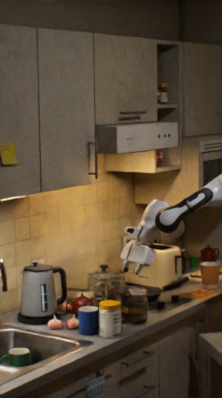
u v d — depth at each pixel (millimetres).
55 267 3331
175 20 4408
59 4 3565
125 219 4093
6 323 3254
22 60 2917
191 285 3862
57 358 2797
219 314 3775
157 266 3751
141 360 3217
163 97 3902
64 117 3141
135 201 4156
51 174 3095
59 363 2756
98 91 3319
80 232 3780
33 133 2992
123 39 3449
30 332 3117
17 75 2899
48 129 3064
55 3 3542
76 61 3184
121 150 3290
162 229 3165
